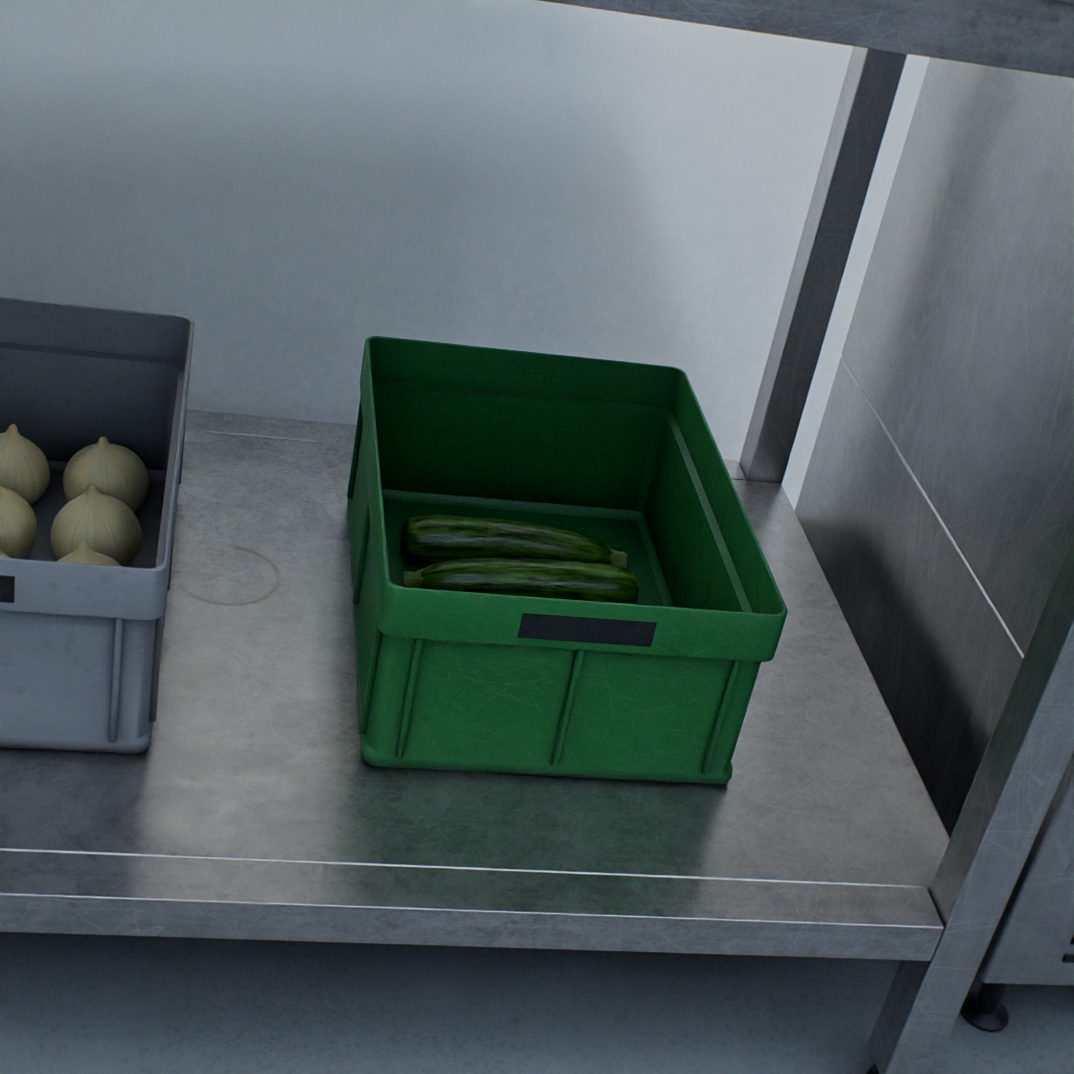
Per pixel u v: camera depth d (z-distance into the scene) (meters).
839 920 1.209
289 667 1.348
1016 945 1.315
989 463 1.394
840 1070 1.348
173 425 1.394
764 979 1.418
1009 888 1.208
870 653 1.605
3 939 1.312
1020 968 1.330
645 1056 1.325
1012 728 1.149
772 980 1.419
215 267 1.718
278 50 1.610
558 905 1.172
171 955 1.328
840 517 1.709
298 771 1.243
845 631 1.538
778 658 1.481
